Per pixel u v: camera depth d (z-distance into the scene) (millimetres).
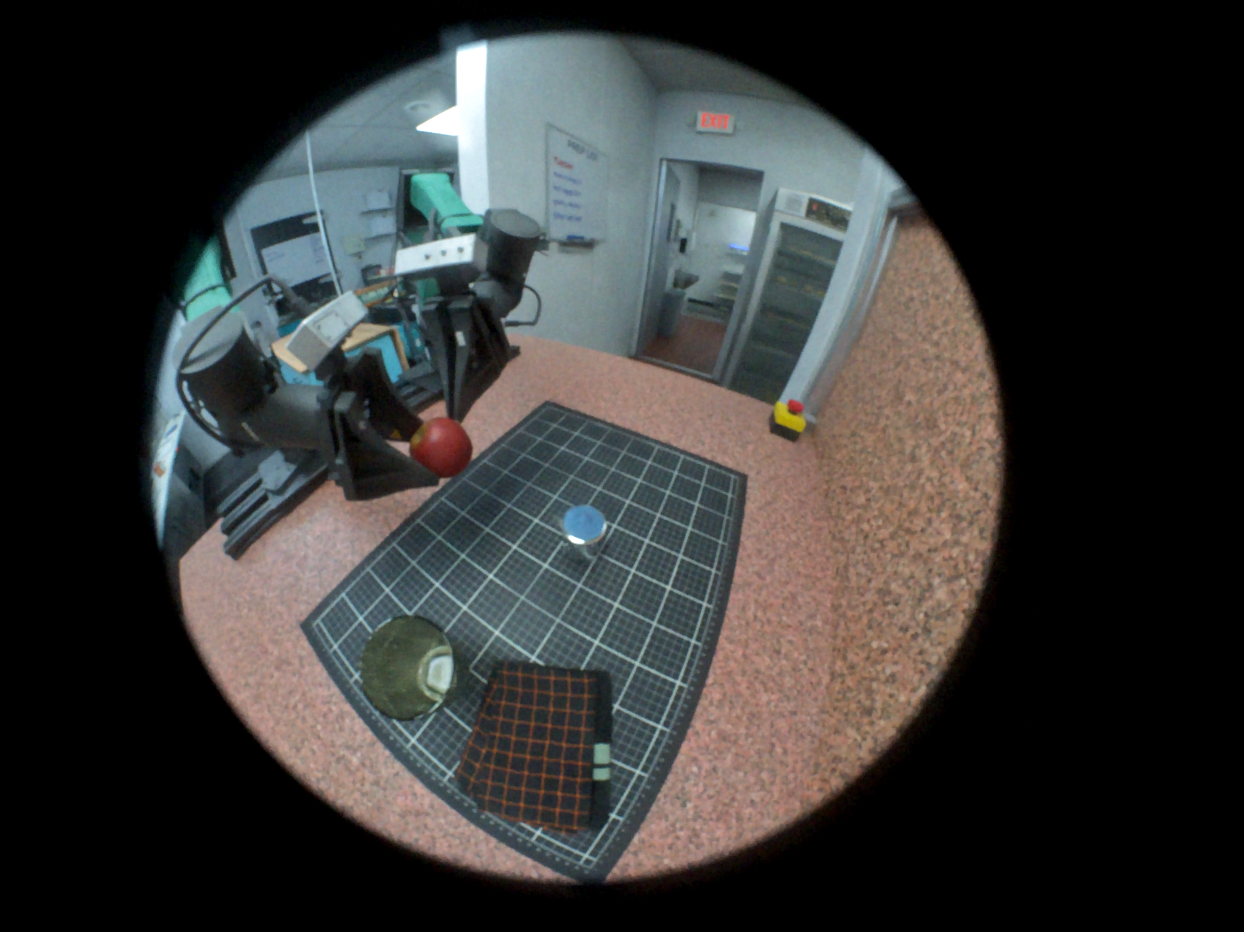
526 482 426
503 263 250
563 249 1268
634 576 319
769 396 2091
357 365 183
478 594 294
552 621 277
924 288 192
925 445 191
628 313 2513
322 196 1908
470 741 177
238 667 156
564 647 257
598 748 175
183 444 1108
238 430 130
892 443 257
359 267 2919
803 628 255
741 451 502
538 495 408
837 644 223
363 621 250
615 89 859
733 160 1342
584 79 682
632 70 831
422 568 311
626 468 455
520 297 306
